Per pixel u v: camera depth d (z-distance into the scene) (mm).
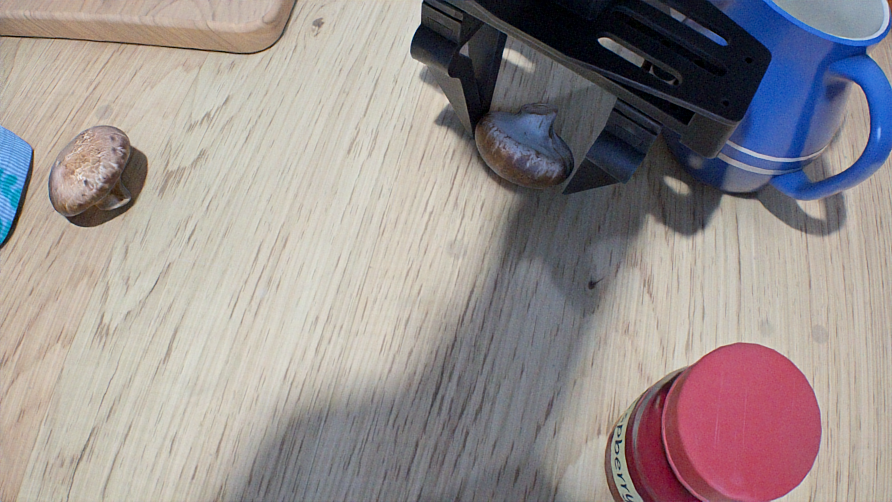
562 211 331
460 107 318
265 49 373
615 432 259
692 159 327
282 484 264
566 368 293
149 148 338
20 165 320
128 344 288
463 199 332
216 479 263
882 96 235
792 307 311
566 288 311
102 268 305
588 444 277
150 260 308
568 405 285
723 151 302
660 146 353
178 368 284
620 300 310
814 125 279
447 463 271
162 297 300
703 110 217
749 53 230
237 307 300
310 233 319
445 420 280
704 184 343
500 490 267
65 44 373
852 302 314
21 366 279
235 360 288
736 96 221
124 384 279
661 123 239
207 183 330
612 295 311
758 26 255
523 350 296
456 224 325
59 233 312
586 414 283
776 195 342
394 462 271
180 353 288
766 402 206
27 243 309
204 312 298
